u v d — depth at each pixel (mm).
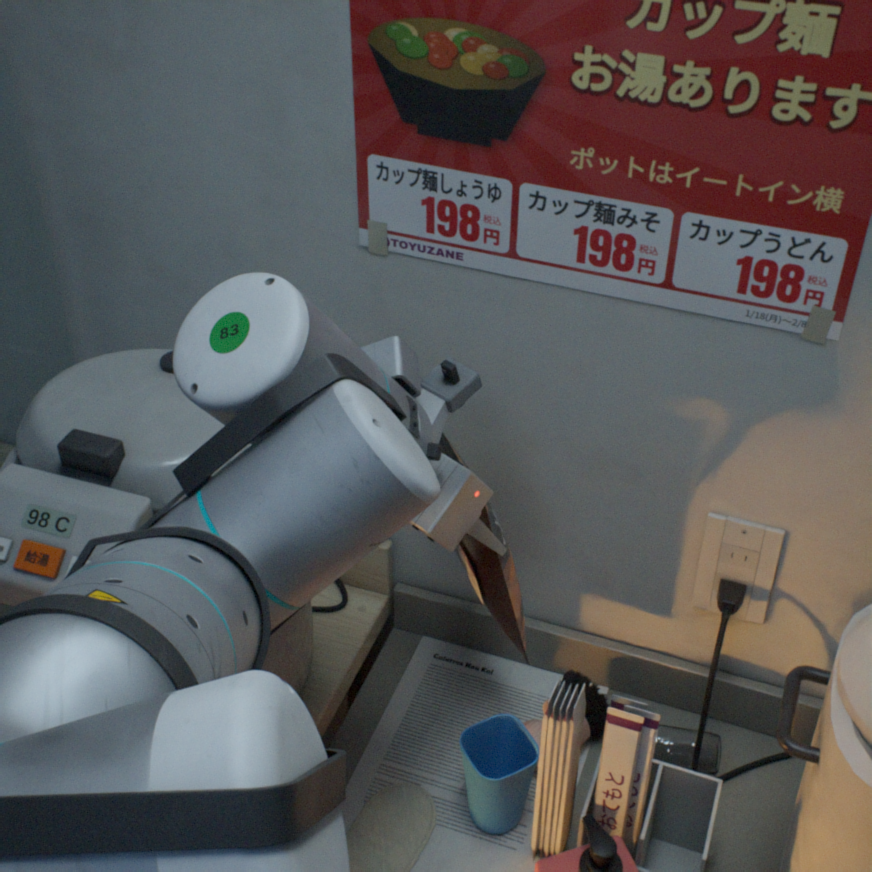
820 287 1000
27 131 1173
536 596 1311
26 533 956
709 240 1007
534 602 1318
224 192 1139
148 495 984
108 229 1210
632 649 1298
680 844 1183
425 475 768
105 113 1132
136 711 409
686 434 1127
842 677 937
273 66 1048
